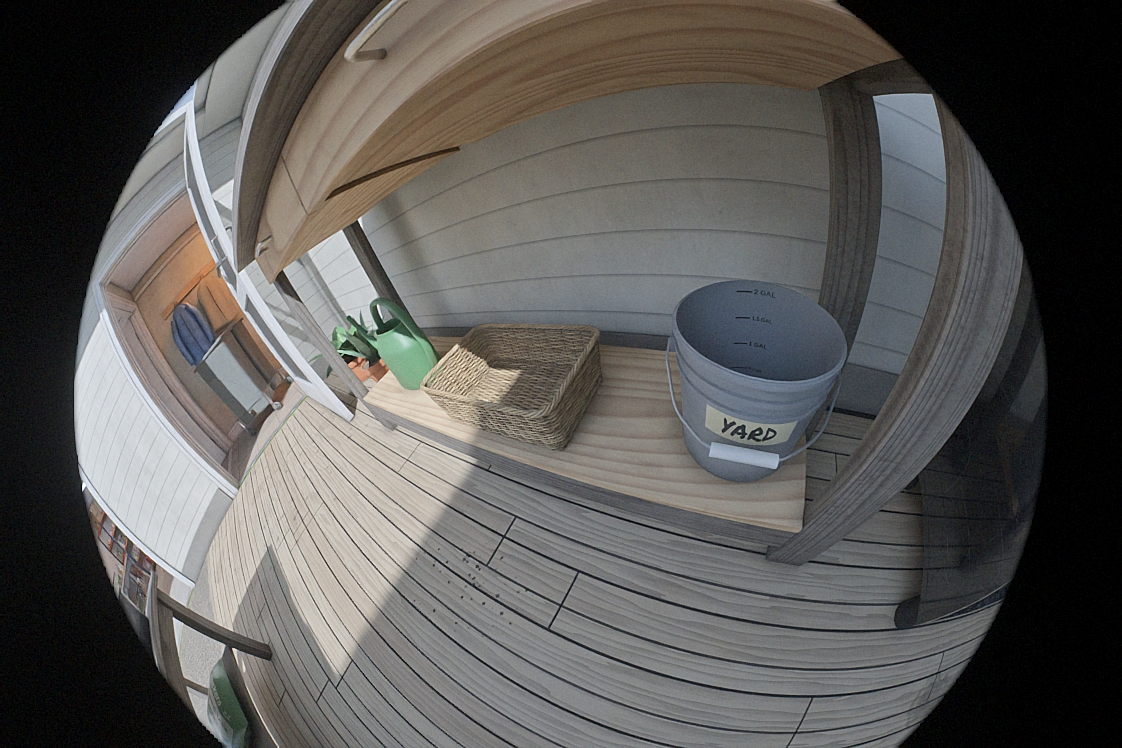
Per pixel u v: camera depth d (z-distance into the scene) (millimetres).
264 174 187
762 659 313
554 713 345
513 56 110
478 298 1005
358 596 600
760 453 306
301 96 95
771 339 416
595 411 603
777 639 328
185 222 713
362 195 405
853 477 211
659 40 96
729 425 327
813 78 87
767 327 409
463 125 270
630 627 450
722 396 299
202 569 725
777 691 248
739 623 385
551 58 126
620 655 414
